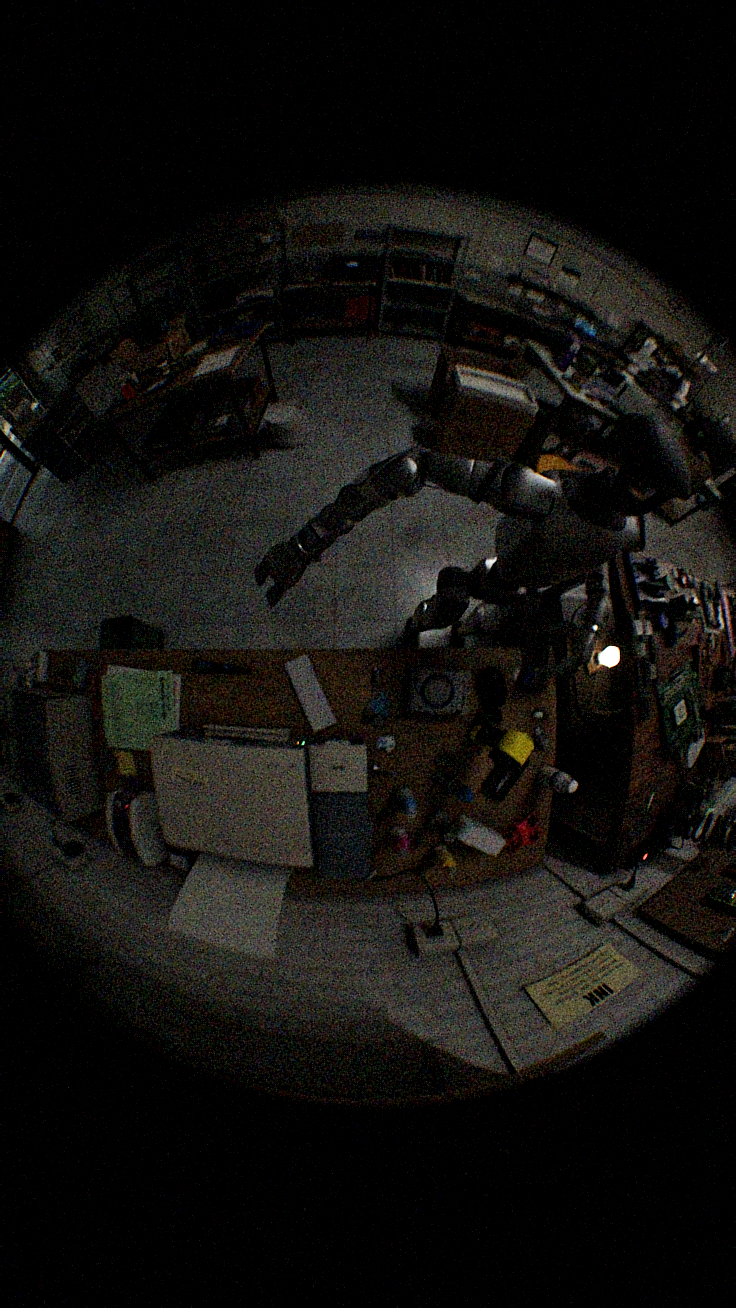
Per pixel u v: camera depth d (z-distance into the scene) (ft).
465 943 1.154
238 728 1.915
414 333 6.587
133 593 4.516
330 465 5.191
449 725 2.128
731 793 1.360
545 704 2.205
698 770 1.592
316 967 1.002
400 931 1.419
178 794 1.410
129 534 4.692
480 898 1.720
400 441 5.416
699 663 1.792
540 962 0.819
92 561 4.527
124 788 1.685
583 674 2.827
